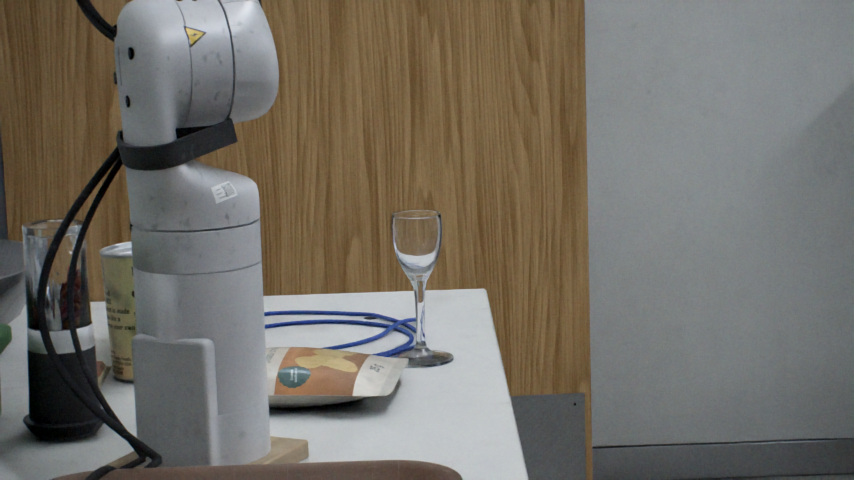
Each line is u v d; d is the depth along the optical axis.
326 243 3.874
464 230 3.886
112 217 3.839
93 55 3.784
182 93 1.504
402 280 3.896
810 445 4.139
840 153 4.037
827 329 4.100
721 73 4.003
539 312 3.924
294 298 2.193
